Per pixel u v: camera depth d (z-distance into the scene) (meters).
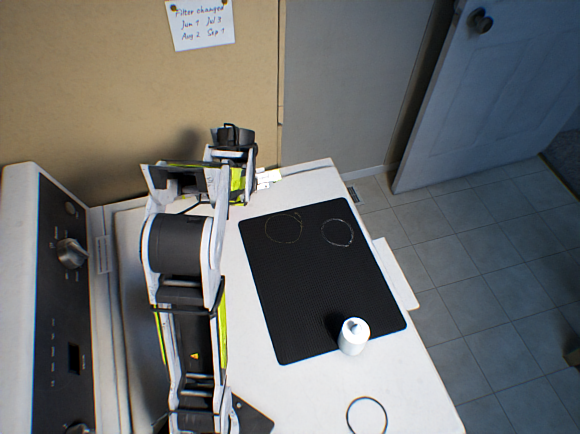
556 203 2.124
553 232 2.023
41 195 0.754
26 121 0.790
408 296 0.791
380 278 0.803
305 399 0.680
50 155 0.867
